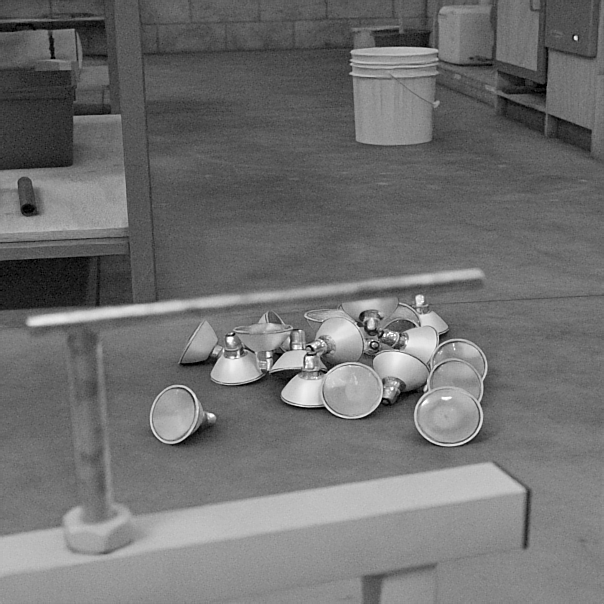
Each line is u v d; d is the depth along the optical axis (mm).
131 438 1766
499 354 2095
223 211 3271
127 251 2270
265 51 8222
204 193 3516
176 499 1568
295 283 2560
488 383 1958
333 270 2657
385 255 2776
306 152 4178
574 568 1376
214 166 3945
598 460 1661
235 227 3082
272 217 3187
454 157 4024
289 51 8186
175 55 8051
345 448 1717
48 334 726
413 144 4301
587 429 1767
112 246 2264
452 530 834
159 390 1956
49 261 2781
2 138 2887
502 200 3341
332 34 8311
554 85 4264
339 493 843
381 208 3270
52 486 1613
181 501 1562
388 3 8291
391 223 3092
